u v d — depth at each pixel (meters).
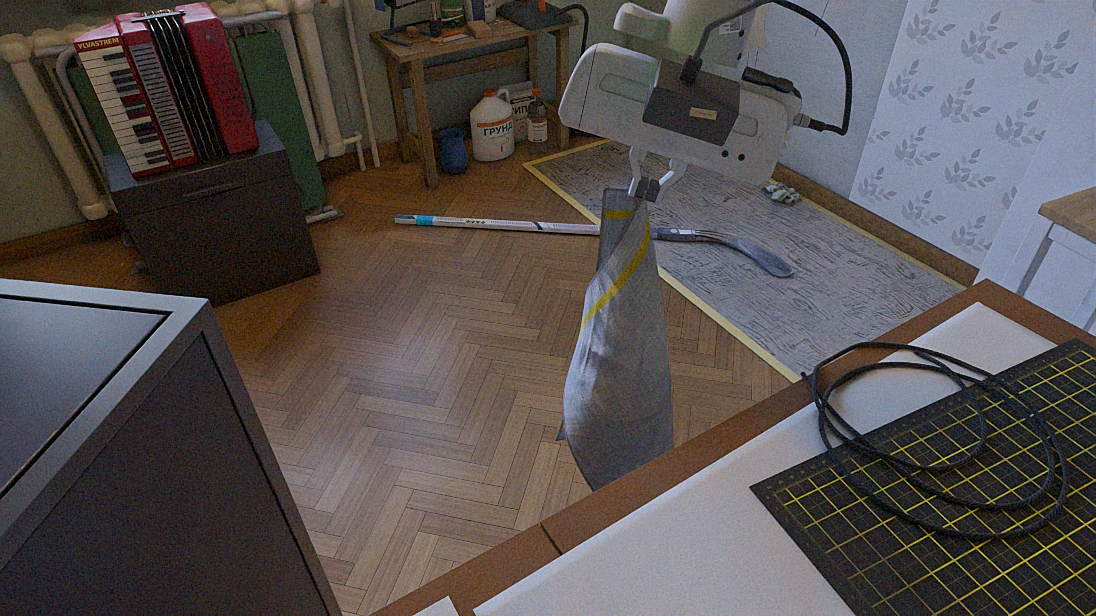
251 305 2.099
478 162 2.801
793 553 0.567
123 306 0.706
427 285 2.167
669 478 0.626
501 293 2.131
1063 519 0.586
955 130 1.999
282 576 0.929
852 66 2.215
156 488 0.664
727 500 0.607
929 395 0.701
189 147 1.838
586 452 0.831
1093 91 1.536
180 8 1.778
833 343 1.936
